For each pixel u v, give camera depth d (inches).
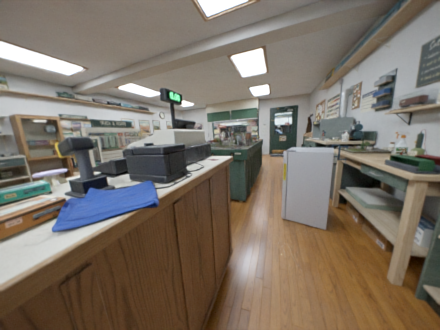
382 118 77.12
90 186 17.51
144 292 15.59
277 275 43.71
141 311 15.23
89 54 100.34
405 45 62.76
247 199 96.20
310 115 230.37
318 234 59.96
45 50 91.77
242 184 89.12
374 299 35.43
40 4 60.62
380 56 78.79
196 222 26.14
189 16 74.01
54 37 81.11
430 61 51.34
